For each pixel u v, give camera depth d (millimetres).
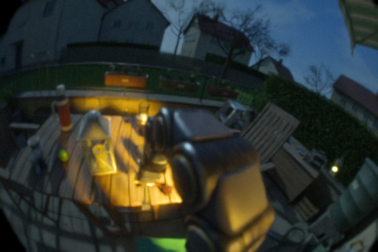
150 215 943
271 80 2751
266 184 1606
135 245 650
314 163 1208
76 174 399
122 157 599
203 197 69
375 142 611
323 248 423
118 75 1475
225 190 70
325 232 643
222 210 65
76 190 341
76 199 310
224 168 80
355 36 441
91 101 1561
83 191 356
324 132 1599
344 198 647
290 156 1447
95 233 582
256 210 75
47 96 1118
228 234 60
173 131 107
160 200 468
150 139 163
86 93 1542
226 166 80
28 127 424
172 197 497
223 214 65
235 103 1925
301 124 2038
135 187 483
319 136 1690
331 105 1441
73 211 624
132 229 767
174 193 518
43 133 454
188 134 95
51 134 491
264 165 935
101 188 410
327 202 1074
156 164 209
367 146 761
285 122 1069
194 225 76
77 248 367
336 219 595
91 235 545
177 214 1030
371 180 341
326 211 842
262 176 1744
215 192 72
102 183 432
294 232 898
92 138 372
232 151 91
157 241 391
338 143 1317
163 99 2025
